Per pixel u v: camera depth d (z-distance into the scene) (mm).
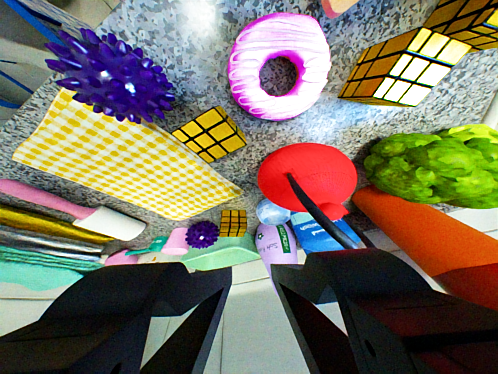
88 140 185
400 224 234
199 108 174
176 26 126
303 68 135
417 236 211
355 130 215
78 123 169
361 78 147
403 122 213
